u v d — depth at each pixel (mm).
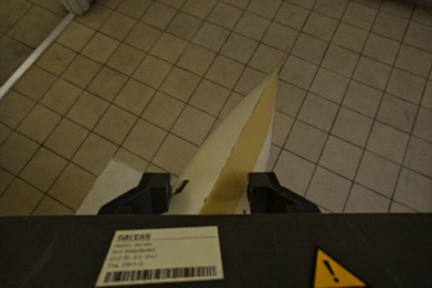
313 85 1527
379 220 89
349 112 1465
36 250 76
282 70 1565
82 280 67
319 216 92
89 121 1468
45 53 1633
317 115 1461
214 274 69
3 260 73
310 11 1719
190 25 1693
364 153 1382
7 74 1582
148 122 1460
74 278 68
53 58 1619
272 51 1614
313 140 1411
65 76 1573
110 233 83
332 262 72
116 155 1397
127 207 107
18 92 1538
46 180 1355
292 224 87
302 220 89
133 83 1549
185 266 71
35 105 1507
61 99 1519
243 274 69
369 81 1532
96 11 1745
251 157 157
